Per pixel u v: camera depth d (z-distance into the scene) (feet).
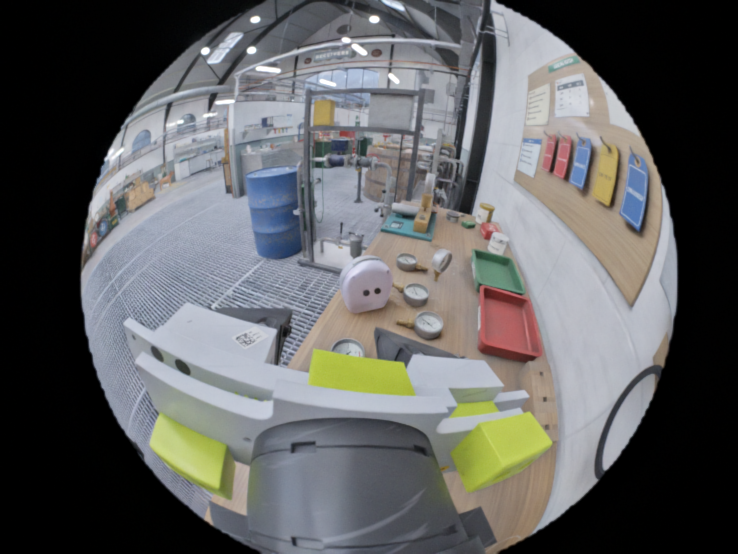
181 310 0.211
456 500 0.676
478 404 0.276
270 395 0.178
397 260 2.205
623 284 0.722
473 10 1.975
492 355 1.458
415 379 0.286
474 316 1.776
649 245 0.466
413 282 2.082
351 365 0.199
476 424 0.204
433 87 33.654
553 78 1.208
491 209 3.285
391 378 0.198
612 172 0.731
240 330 0.235
